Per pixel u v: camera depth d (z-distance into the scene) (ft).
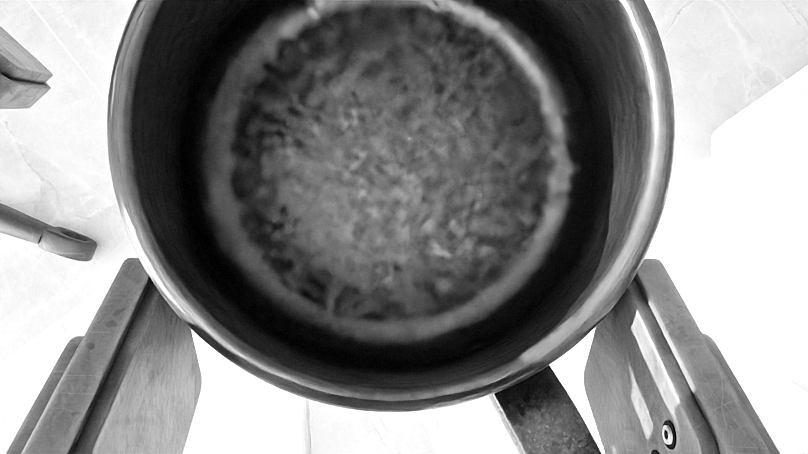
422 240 0.490
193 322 0.293
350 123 0.488
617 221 0.355
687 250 1.313
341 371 0.386
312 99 0.487
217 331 0.293
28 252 1.238
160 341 0.315
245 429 1.235
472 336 0.479
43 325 1.229
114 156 0.291
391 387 0.300
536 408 0.314
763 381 1.301
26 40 1.269
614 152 0.406
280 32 0.484
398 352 0.478
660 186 0.302
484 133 0.492
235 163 0.484
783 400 1.300
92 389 0.259
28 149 1.253
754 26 1.359
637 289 0.326
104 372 0.267
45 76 0.354
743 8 1.360
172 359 0.333
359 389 0.297
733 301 1.161
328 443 1.242
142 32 0.293
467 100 0.492
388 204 0.489
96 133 1.263
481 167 0.492
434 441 1.254
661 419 0.286
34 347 1.225
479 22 0.491
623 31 0.320
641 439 0.308
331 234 0.487
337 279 0.487
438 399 0.297
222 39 0.458
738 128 0.982
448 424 1.258
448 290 0.491
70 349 0.311
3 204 1.199
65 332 1.230
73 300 1.236
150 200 0.317
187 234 0.420
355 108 0.488
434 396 0.297
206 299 0.326
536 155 0.494
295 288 0.486
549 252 0.487
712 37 1.351
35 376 1.221
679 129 1.332
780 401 1.300
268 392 1.243
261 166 0.485
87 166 1.257
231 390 1.240
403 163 0.489
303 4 0.481
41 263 1.238
